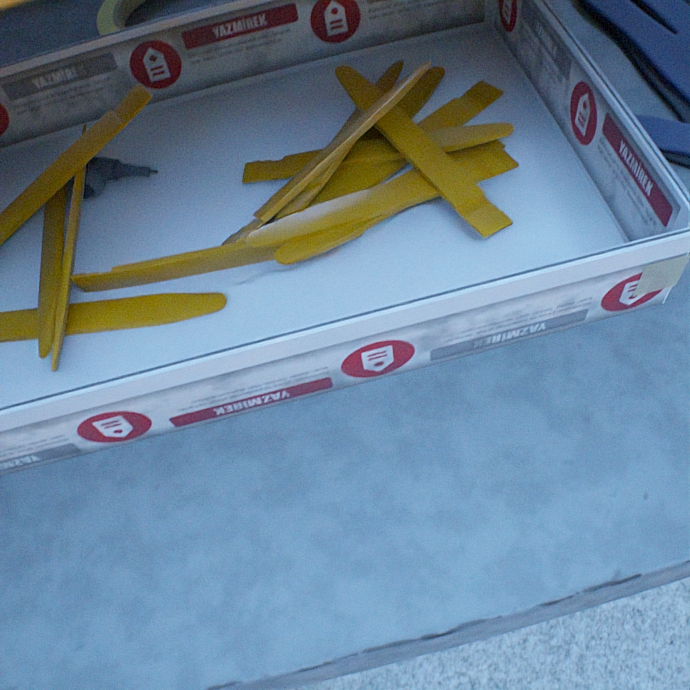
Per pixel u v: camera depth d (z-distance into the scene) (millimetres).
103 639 238
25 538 263
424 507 250
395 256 309
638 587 240
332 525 251
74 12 464
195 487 265
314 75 384
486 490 250
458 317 251
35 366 303
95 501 267
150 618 241
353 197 308
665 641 320
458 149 325
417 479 256
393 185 312
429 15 377
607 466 248
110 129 326
